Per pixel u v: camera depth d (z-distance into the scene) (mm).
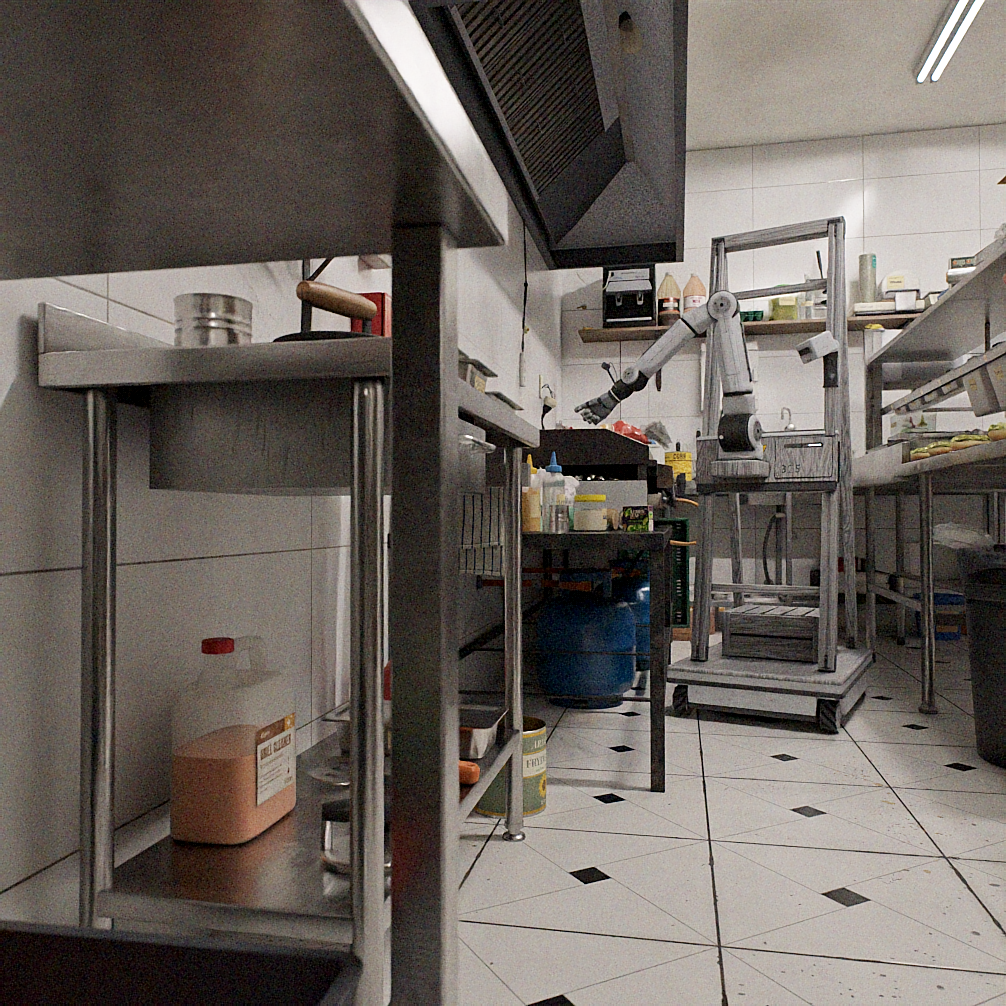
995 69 4452
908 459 3162
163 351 959
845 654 3102
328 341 919
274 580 1604
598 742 2551
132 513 1188
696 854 1698
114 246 608
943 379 3457
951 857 1680
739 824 1864
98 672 1008
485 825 1861
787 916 1433
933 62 4311
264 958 545
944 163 5129
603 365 3017
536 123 3659
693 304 5181
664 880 1576
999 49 4262
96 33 342
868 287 4983
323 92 389
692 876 1594
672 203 4544
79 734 1081
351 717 944
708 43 4204
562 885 1556
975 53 4299
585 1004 1174
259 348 935
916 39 4172
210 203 526
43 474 1022
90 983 564
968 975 1247
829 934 1370
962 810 1951
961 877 1586
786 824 1864
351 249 616
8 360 970
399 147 447
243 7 325
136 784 1194
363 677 936
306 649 1739
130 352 968
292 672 1676
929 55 4246
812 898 1500
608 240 4955
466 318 3070
